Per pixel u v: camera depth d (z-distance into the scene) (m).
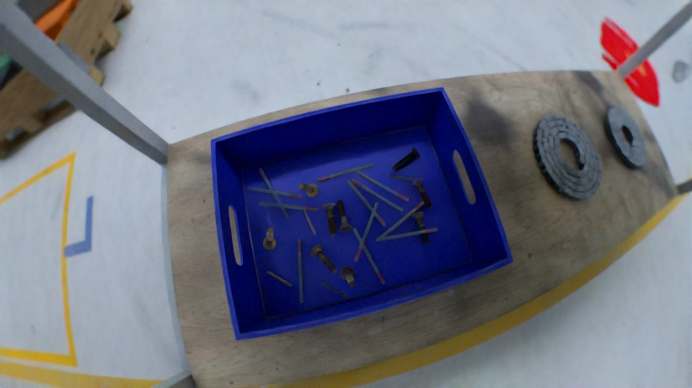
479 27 0.923
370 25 0.909
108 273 0.628
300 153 0.489
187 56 0.889
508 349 0.562
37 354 0.502
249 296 0.355
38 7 0.832
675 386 0.411
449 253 0.418
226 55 0.876
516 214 0.447
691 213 0.646
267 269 0.413
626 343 0.518
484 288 0.408
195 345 0.381
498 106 0.523
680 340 0.473
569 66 0.879
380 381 0.554
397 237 0.417
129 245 0.658
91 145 0.778
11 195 0.718
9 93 0.550
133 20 1.036
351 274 0.389
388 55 0.855
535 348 0.556
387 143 0.480
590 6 1.116
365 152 0.475
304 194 0.452
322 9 0.947
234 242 0.439
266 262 0.417
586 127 0.513
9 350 0.481
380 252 0.421
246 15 0.954
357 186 0.455
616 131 0.490
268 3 0.976
